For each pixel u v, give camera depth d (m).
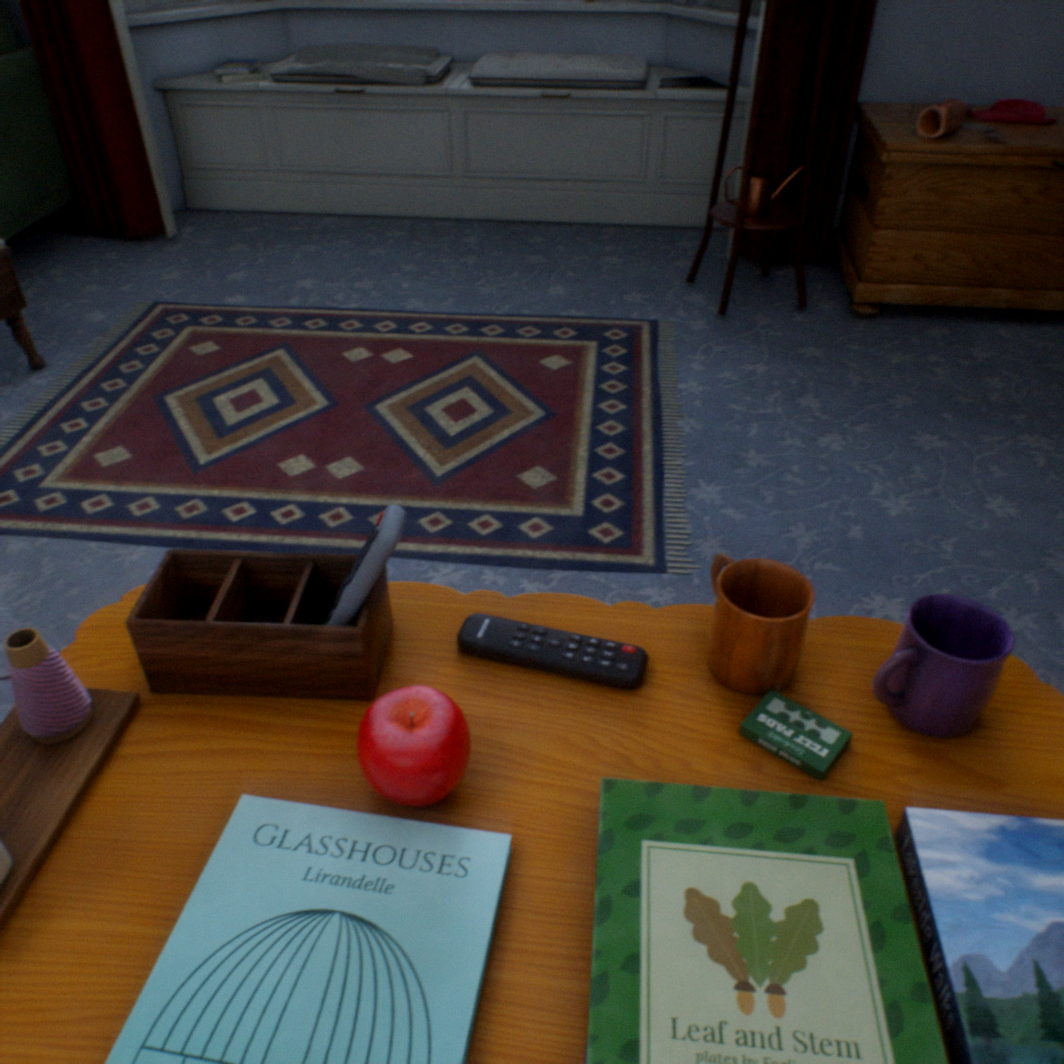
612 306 2.668
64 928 0.623
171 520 1.829
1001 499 1.879
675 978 0.564
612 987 0.560
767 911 0.599
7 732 0.746
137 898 0.641
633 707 0.779
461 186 3.230
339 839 0.660
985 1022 0.538
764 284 2.794
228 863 0.645
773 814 0.658
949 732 0.742
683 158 3.081
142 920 0.628
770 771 0.725
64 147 2.971
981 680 0.705
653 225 3.218
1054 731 0.756
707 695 0.790
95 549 1.764
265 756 0.740
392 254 3.015
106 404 2.209
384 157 3.202
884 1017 0.544
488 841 0.658
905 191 2.373
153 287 2.802
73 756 0.726
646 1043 0.533
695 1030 0.539
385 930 0.604
